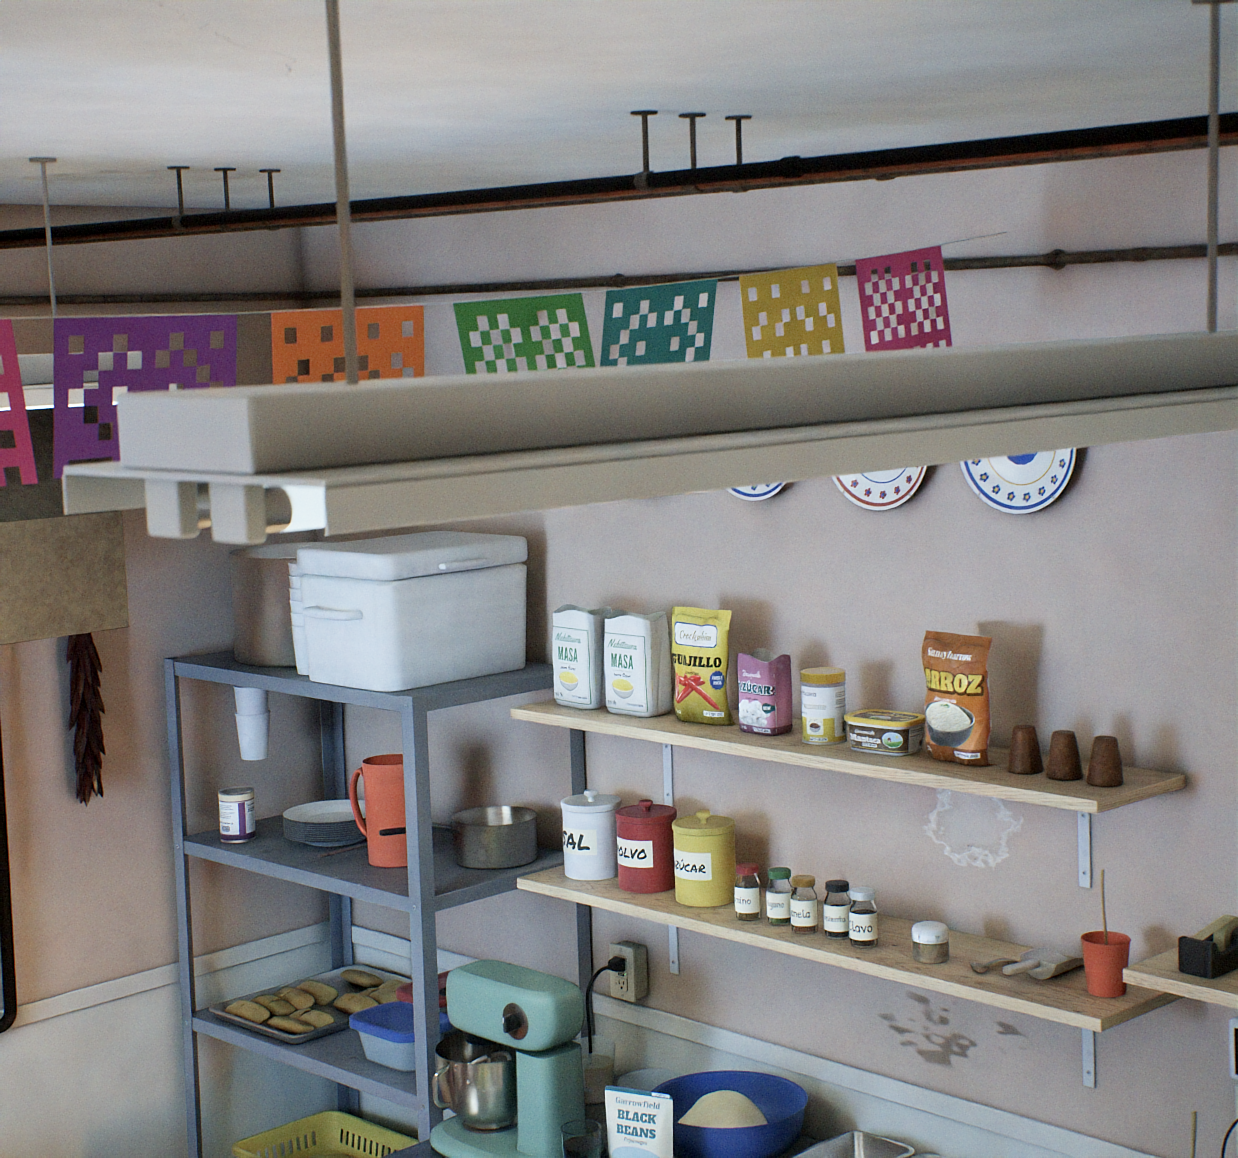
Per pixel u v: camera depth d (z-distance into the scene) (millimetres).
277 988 5077
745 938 3999
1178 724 3602
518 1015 4099
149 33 1988
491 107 2762
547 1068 4088
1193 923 3624
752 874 4060
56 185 4053
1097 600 3685
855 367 1566
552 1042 4085
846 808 4126
